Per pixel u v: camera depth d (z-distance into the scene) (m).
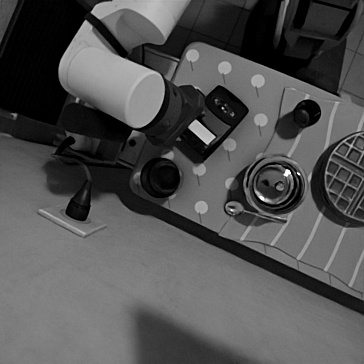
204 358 0.264
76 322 0.240
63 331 0.223
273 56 1.248
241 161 0.599
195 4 1.466
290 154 0.580
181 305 0.347
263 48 1.254
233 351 0.295
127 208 0.682
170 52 1.499
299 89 0.573
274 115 0.584
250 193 0.520
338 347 0.406
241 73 0.592
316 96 0.567
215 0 1.447
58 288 0.275
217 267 0.545
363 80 1.335
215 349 0.286
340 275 0.570
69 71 0.323
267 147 0.586
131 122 0.310
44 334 0.210
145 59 0.649
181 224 0.761
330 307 0.591
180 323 0.307
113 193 0.769
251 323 0.375
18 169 0.598
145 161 0.635
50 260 0.317
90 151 0.595
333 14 0.722
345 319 0.551
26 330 0.206
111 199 0.699
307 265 0.582
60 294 0.267
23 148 0.819
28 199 0.462
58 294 0.266
